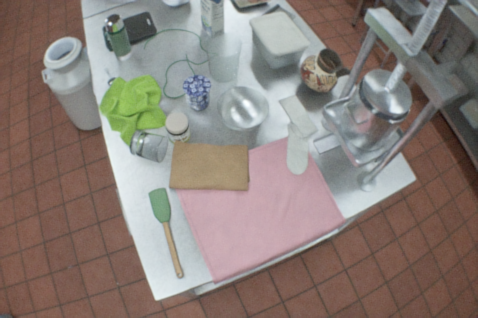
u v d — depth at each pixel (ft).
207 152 3.180
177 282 2.665
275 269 5.482
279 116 3.442
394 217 5.910
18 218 5.711
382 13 2.025
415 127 2.114
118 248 5.574
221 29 3.907
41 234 5.598
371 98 2.265
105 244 5.595
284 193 3.053
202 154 3.171
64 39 5.194
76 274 5.299
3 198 5.888
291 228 2.901
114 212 5.881
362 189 3.055
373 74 2.379
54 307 4.968
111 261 5.457
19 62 7.725
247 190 3.025
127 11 4.256
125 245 5.606
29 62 7.700
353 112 2.526
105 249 5.552
